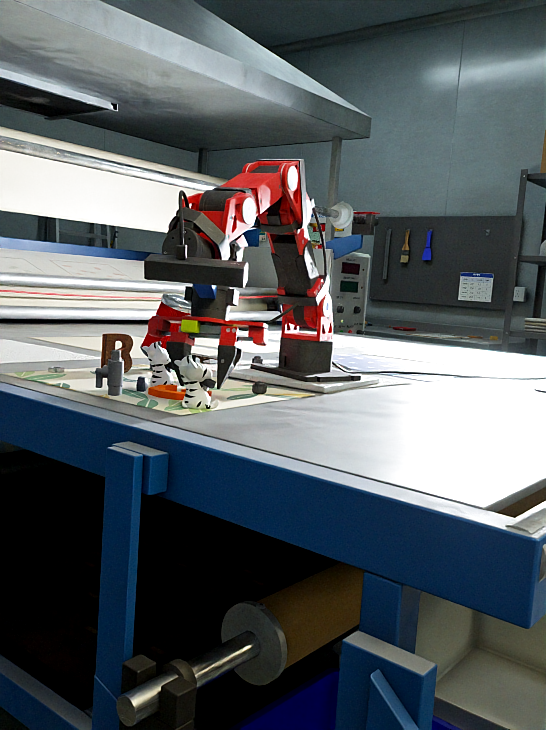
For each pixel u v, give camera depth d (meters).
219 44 2.299
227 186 1.055
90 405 0.956
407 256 4.694
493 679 2.143
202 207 1.000
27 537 1.631
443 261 4.564
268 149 5.465
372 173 4.902
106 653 0.823
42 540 1.619
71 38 1.951
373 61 4.860
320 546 0.676
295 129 2.875
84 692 1.132
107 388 1.090
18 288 2.165
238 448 0.769
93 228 5.071
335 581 1.003
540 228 4.209
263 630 0.880
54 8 1.782
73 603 1.327
